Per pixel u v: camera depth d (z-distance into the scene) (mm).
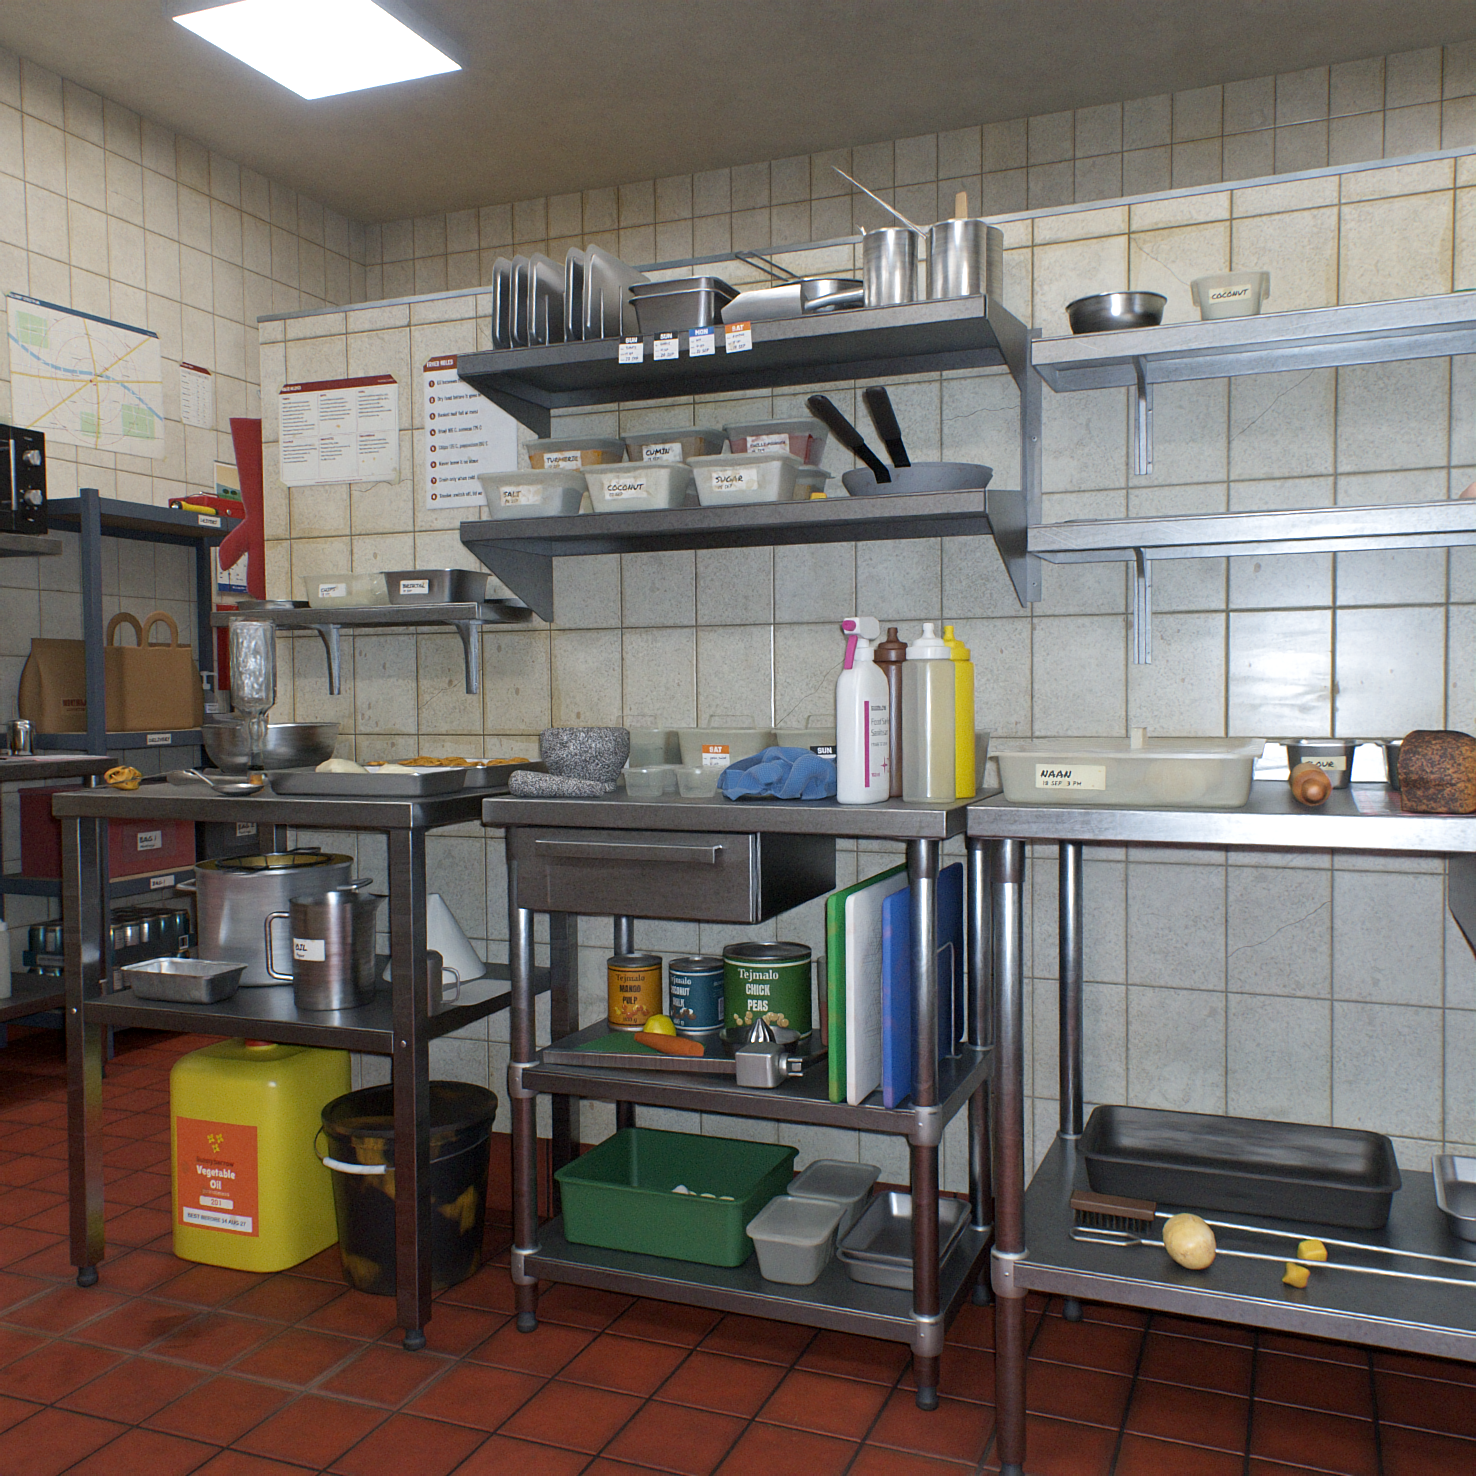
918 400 2401
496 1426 1976
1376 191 2123
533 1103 2248
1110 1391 2058
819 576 2481
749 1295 2095
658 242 5245
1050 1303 2347
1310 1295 1684
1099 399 2286
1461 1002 2120
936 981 1988
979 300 2036
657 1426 1969
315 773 2282
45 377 4305
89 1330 2292
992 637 2367
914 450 2407
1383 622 2140
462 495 2753
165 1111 3474
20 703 4112
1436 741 1595
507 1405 2031
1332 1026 2191
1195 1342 2209
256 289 5157
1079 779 1747
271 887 2524
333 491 2873
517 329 2374
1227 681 2229
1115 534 2038
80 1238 2453
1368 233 2129
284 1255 2506
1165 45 4206
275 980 2533
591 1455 1901
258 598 3001
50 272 4325
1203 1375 2105
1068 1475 1843
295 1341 2240
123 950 4127
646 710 2621
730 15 3983
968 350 2352
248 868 2553
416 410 2789
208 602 4867
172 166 4782
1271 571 2197
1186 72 4391
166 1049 4077
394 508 2818
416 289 5658
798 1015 2352
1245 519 1970
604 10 3948
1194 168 4520
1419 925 2137
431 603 2598
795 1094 2069
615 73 4346
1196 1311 1705
